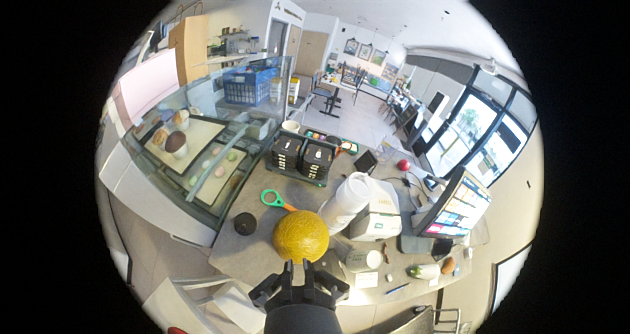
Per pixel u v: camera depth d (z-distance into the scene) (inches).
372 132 110.95
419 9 22.83
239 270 10.73
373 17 72.96
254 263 11.84
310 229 11.00
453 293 23.18
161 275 14.53
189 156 10.19
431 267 12.25
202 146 11.44
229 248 11.95
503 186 19.86
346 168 24.44
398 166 27.42
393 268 14.24
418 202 23.36
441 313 19.76
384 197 14.81
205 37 9.24
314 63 173.63
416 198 23.94
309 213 12.84
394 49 141.04
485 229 23.07
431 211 10.62
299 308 2.91
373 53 158.75
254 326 16.27
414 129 117.53
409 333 14.55
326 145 20.10
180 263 23.95
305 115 102.19
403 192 24.09
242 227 14.07
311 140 19.91
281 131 19.57
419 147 105.03
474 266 21.48
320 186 20.72
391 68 168.79
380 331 22.85
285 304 3.76
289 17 85.72
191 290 19.35
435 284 11.85
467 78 40.81
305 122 95.45
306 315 2.60
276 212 16.55
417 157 106.79
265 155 22.03
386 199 14.69
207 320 4.58
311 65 176.98
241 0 38.85
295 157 18.31
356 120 117.95
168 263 20.50
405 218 19.19
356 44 153.51
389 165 28.35
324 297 4.26
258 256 12.50
